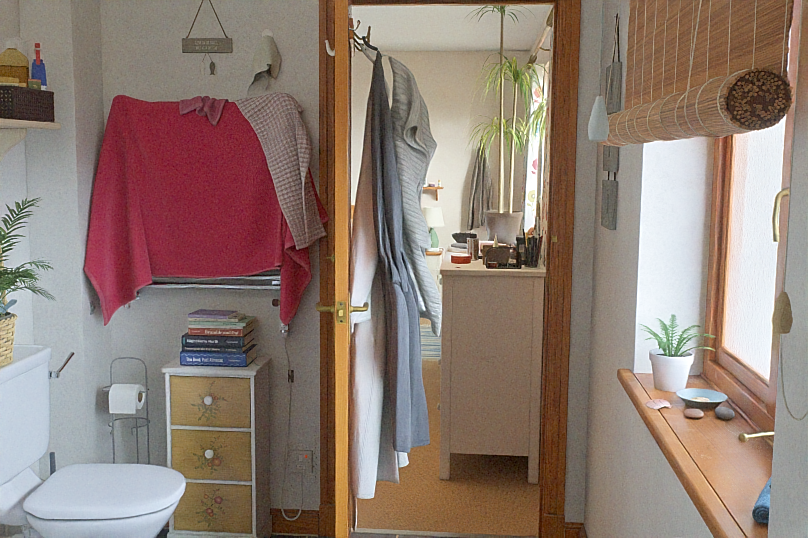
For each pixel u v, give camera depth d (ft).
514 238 14.986
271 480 10.801
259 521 10.255
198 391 9.970
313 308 10.485
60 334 10.025
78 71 9.759
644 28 6.416
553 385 10.274
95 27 10.160
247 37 10.164
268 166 9.887
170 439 10.070
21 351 9.001
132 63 10.327
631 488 7.273
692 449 5.345
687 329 6.550
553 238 10.047
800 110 3.545
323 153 10.180
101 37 10.324
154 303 10.663
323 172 10.207
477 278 12.280
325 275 10.355
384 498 11.965
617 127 6.078
